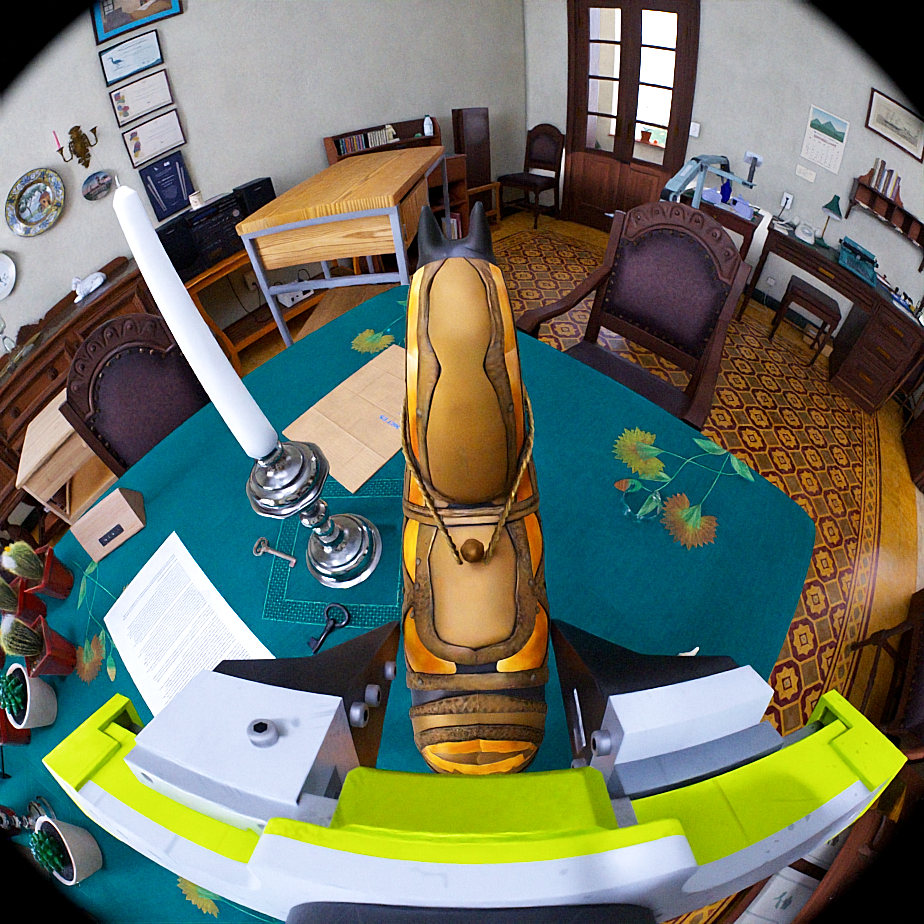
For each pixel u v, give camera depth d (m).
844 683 0.740
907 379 1.326
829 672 0.791
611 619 0.418
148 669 0.388
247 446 0.283
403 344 0.762
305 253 0.962
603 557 0.467
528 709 0.103
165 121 0.960
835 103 0.691
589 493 0.526
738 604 0.399
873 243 1.142
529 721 0.102
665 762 0.050
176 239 1.251
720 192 1.717
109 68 0.512
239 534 0.523
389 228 0.894
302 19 0.962
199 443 0.646
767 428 1.485
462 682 0.102
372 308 0.865
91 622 0.423
